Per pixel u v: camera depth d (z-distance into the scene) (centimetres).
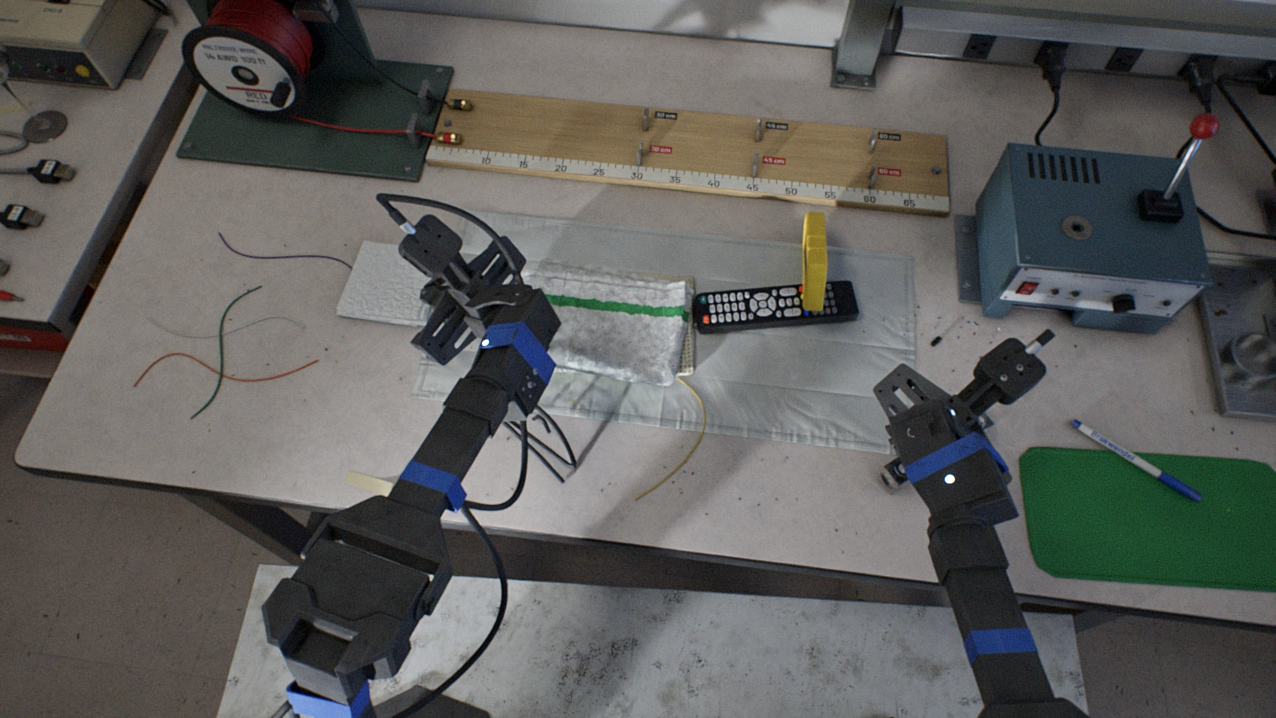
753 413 93.6
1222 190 107.9
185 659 159.1
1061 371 96.0
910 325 98.8
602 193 108.0
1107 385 95.2
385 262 101.7
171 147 111.7
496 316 78.6
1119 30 102.9
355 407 94.2
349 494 89.5
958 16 104.1
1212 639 160.2
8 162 110.6
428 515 62.9
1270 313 99.0
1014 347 76.1
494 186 108.5
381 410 94.0
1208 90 100.2
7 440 179.7
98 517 171.9
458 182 108.9
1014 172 94.4
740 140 110.4
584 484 89.9
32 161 110.7
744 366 96.3
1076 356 96.9
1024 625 57.7
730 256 103.3
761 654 95.6
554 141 110.4
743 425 93.0
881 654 95.6
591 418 93.4
